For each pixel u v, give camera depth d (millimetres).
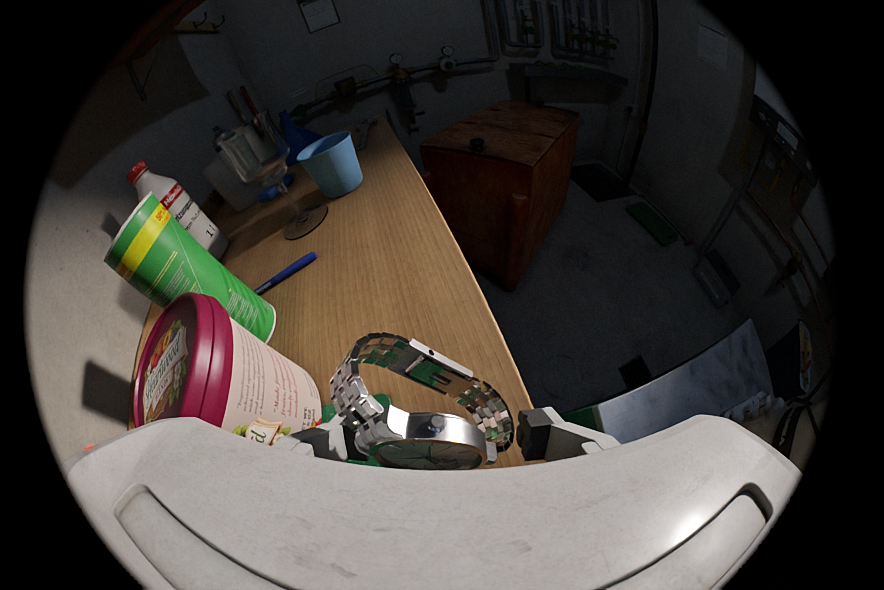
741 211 546
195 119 362
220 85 441
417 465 82
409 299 207
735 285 674
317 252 265
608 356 895
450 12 637
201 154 423
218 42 312
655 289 983
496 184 726
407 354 106
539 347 990
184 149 346
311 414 151
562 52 856
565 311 1045
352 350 77
